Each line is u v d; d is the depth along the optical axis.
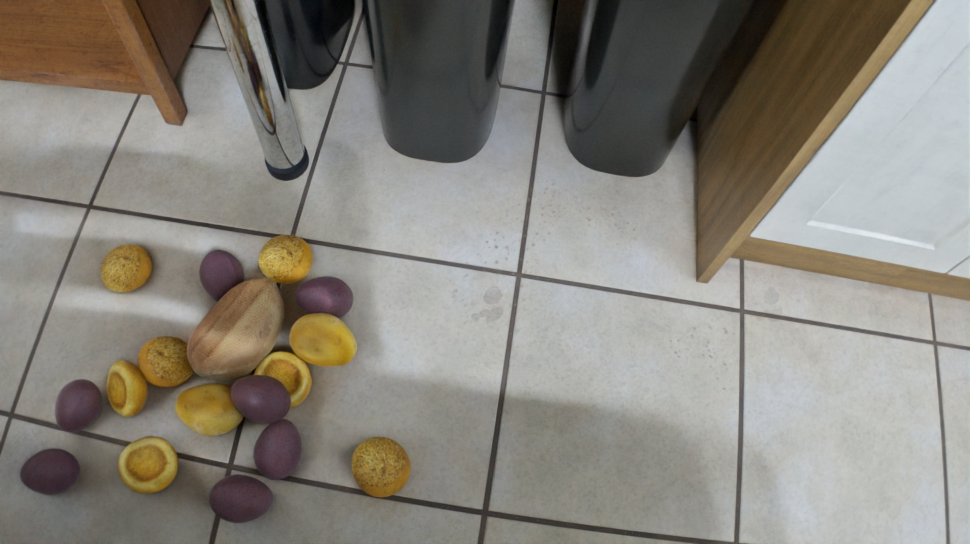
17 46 1.004
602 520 0.870
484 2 0.754
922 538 0.875
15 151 1.038
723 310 1.001
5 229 0.981
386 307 0.970
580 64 0.938
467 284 0.991
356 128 1.088
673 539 0.865
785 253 0.995
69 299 0.943
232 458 0.873
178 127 1.071
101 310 0.940
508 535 0.856
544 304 0.986
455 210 1.038
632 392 0.941
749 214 0.829
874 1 0.563
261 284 0.891
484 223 1.032
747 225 0.851
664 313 0.991
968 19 0.502
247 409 0.819
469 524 0.859
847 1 0.618
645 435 0.918
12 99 1.080
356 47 1.155
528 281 0.999
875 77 0.590
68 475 0.804
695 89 0.869
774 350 0.978
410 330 0.958
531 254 1.016
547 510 0.871
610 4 0.782
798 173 0.737
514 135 1.099
